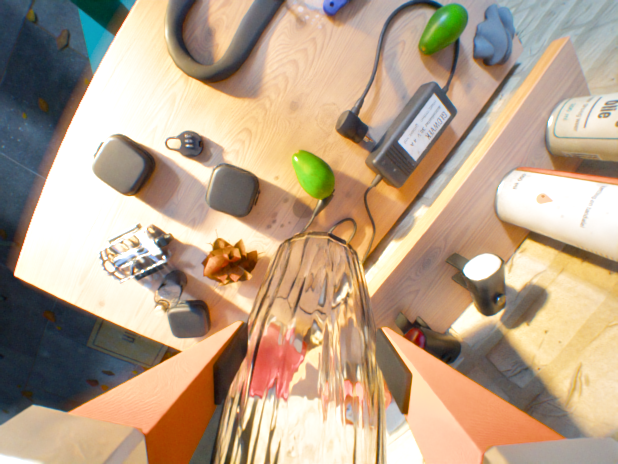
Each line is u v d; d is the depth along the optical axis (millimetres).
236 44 318
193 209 396
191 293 450
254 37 322
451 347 233
